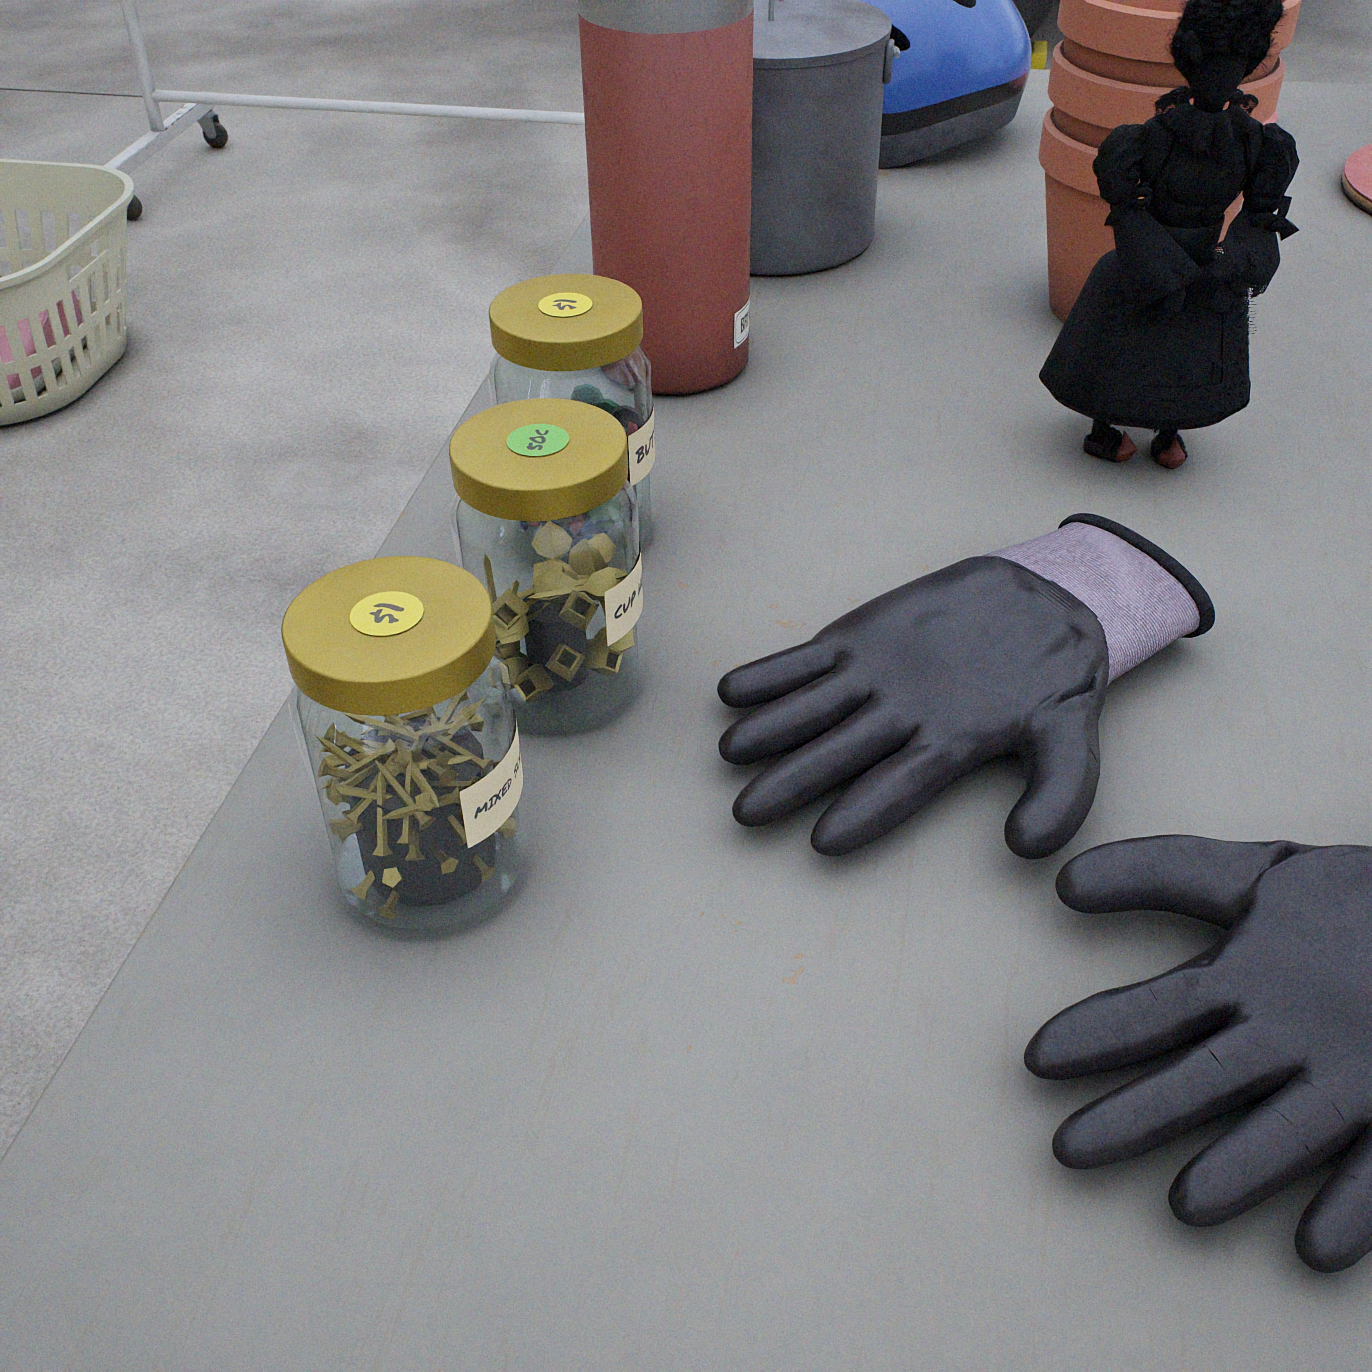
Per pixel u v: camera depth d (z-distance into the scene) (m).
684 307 0.833
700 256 0.816
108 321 2.619
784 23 0.932
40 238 2.581
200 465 2.272
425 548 0.755
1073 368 0.765
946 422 0.845
